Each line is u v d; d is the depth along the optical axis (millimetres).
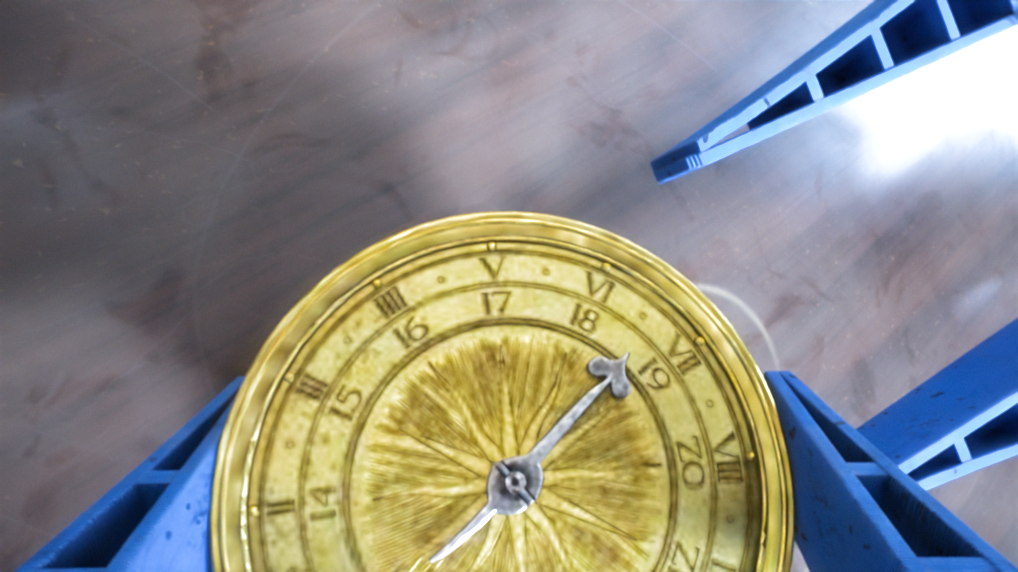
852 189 241
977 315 263
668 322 95
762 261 217
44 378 129
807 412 90
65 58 138
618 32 205
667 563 86
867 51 112
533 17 192
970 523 242
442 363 91
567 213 186
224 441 84
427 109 173
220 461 83
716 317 95
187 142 146
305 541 83
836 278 231
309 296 90
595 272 96
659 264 96
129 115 142
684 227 204
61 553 68
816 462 83
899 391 236
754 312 212
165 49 147
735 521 88
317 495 85
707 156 102
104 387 133
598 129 196
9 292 128
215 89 150
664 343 94
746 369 93
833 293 229
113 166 139
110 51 142
